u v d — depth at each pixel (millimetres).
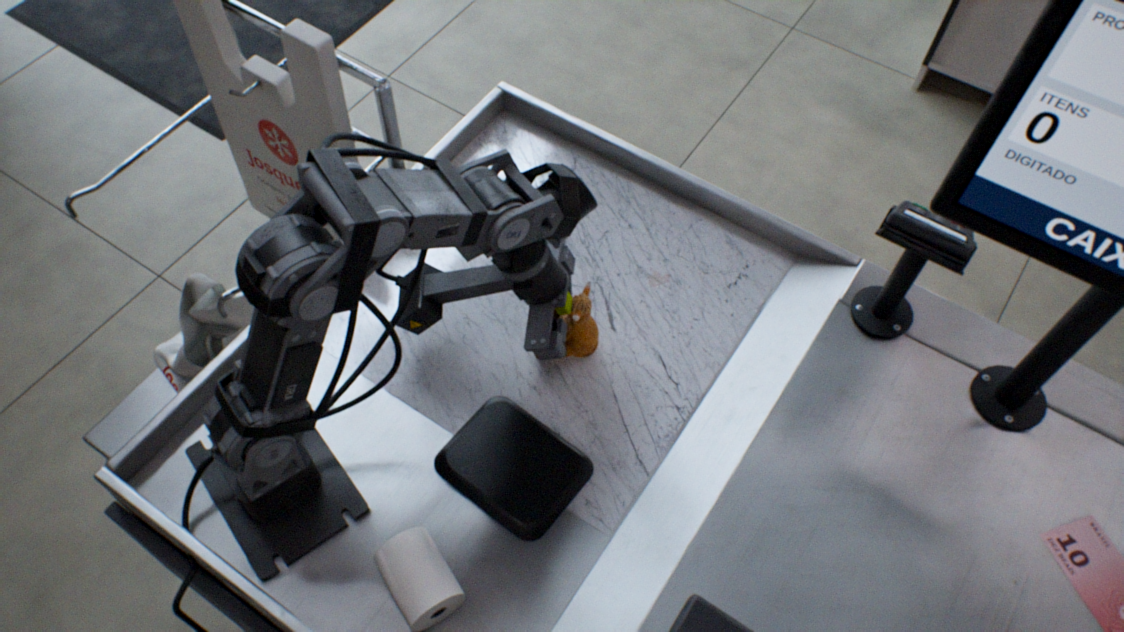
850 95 2509
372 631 873
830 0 2736
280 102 1084
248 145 1223
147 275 2143
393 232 708
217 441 823
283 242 699
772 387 998
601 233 1147
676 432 993
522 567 909
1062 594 871
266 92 1087
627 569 896
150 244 2194
